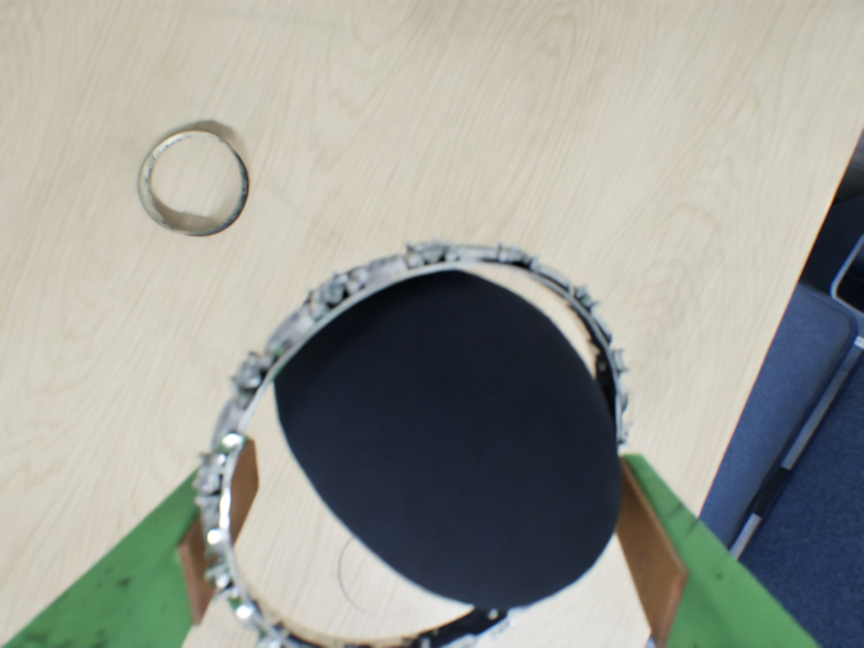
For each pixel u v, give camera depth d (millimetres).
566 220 362
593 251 361
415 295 74
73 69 368
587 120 363
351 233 364
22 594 362
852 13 362
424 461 67
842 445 559
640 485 83
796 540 543
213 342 363
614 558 358
